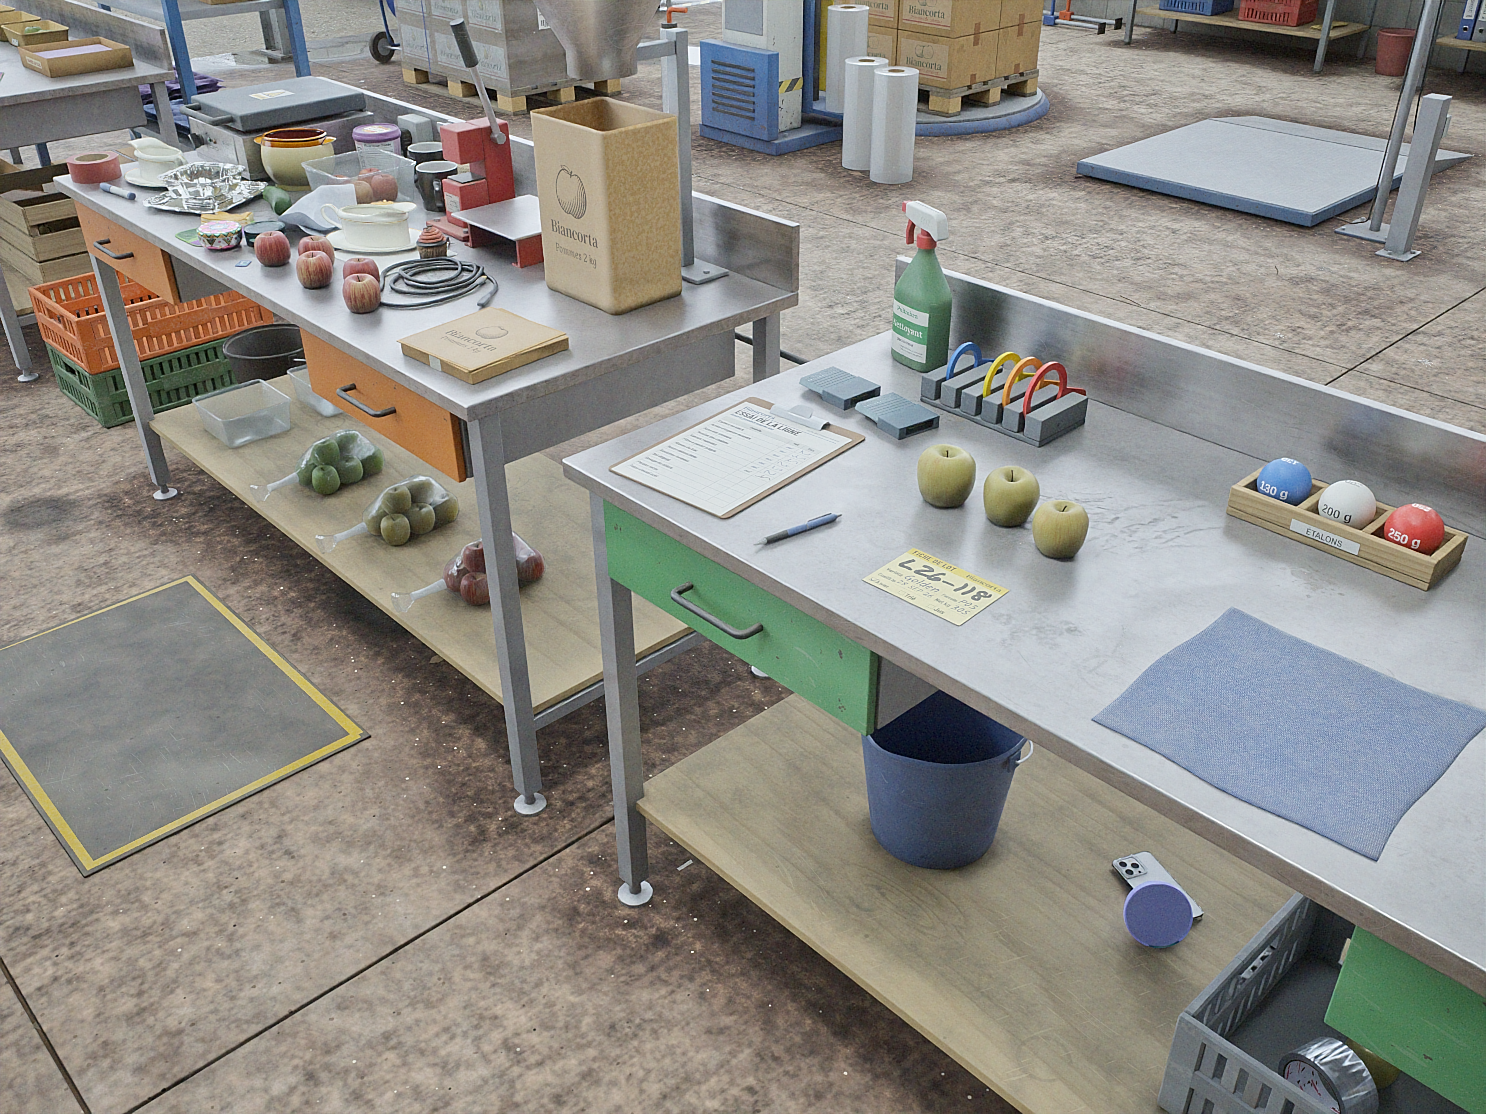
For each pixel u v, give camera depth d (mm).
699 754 2364
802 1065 2084
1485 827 1251
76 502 3677
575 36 2207
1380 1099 1737
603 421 2389
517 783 2558
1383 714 1397
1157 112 7509
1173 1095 1710
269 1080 2068
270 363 3936
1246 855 1249
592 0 2135
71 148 7004
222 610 3193
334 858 2483
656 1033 2138
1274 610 1568
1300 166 6228
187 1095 2046
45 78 4221
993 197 6110
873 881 2095
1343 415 1782
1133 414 2032
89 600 3249
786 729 2422
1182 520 1752
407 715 2850
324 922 2347
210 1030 2150
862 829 2196
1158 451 1924
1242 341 4607
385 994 2210
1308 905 1863
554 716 2528
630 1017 2166
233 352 4062
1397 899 1174
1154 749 1350
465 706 2876
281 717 2837
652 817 2233
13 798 2633
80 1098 2077
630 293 2406
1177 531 1728
